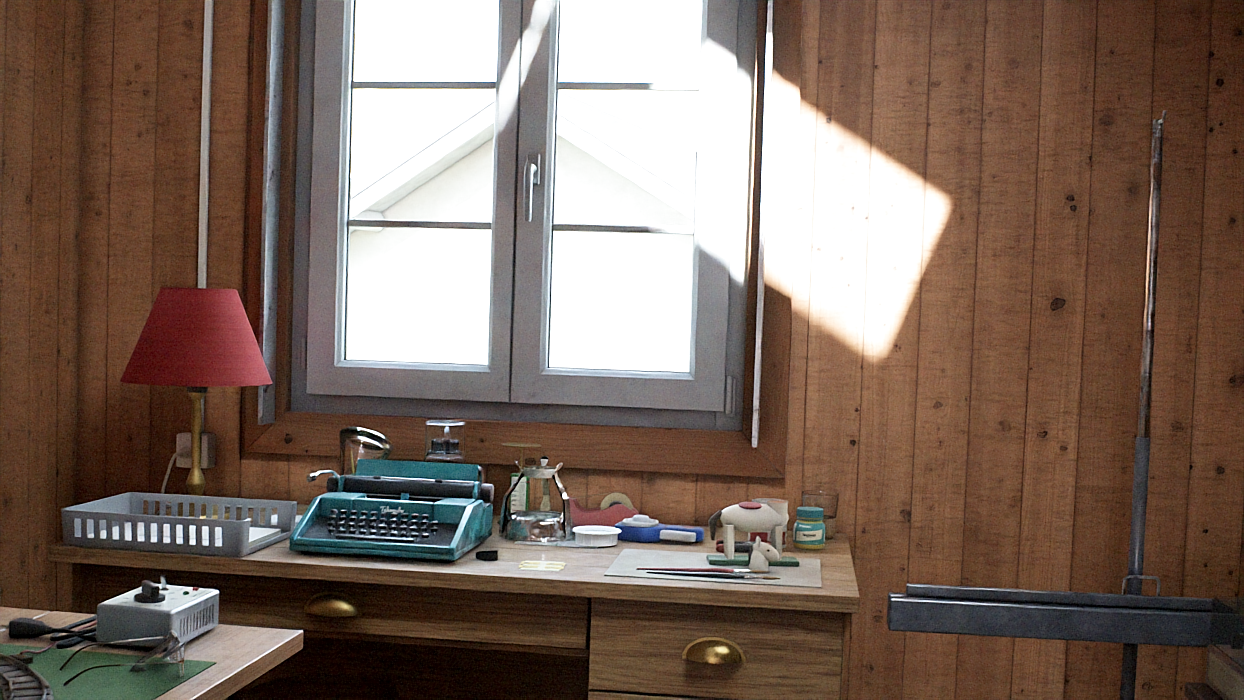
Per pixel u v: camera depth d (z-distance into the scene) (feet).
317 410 9.674
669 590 7.151
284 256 9.530
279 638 6.109
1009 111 8.857
